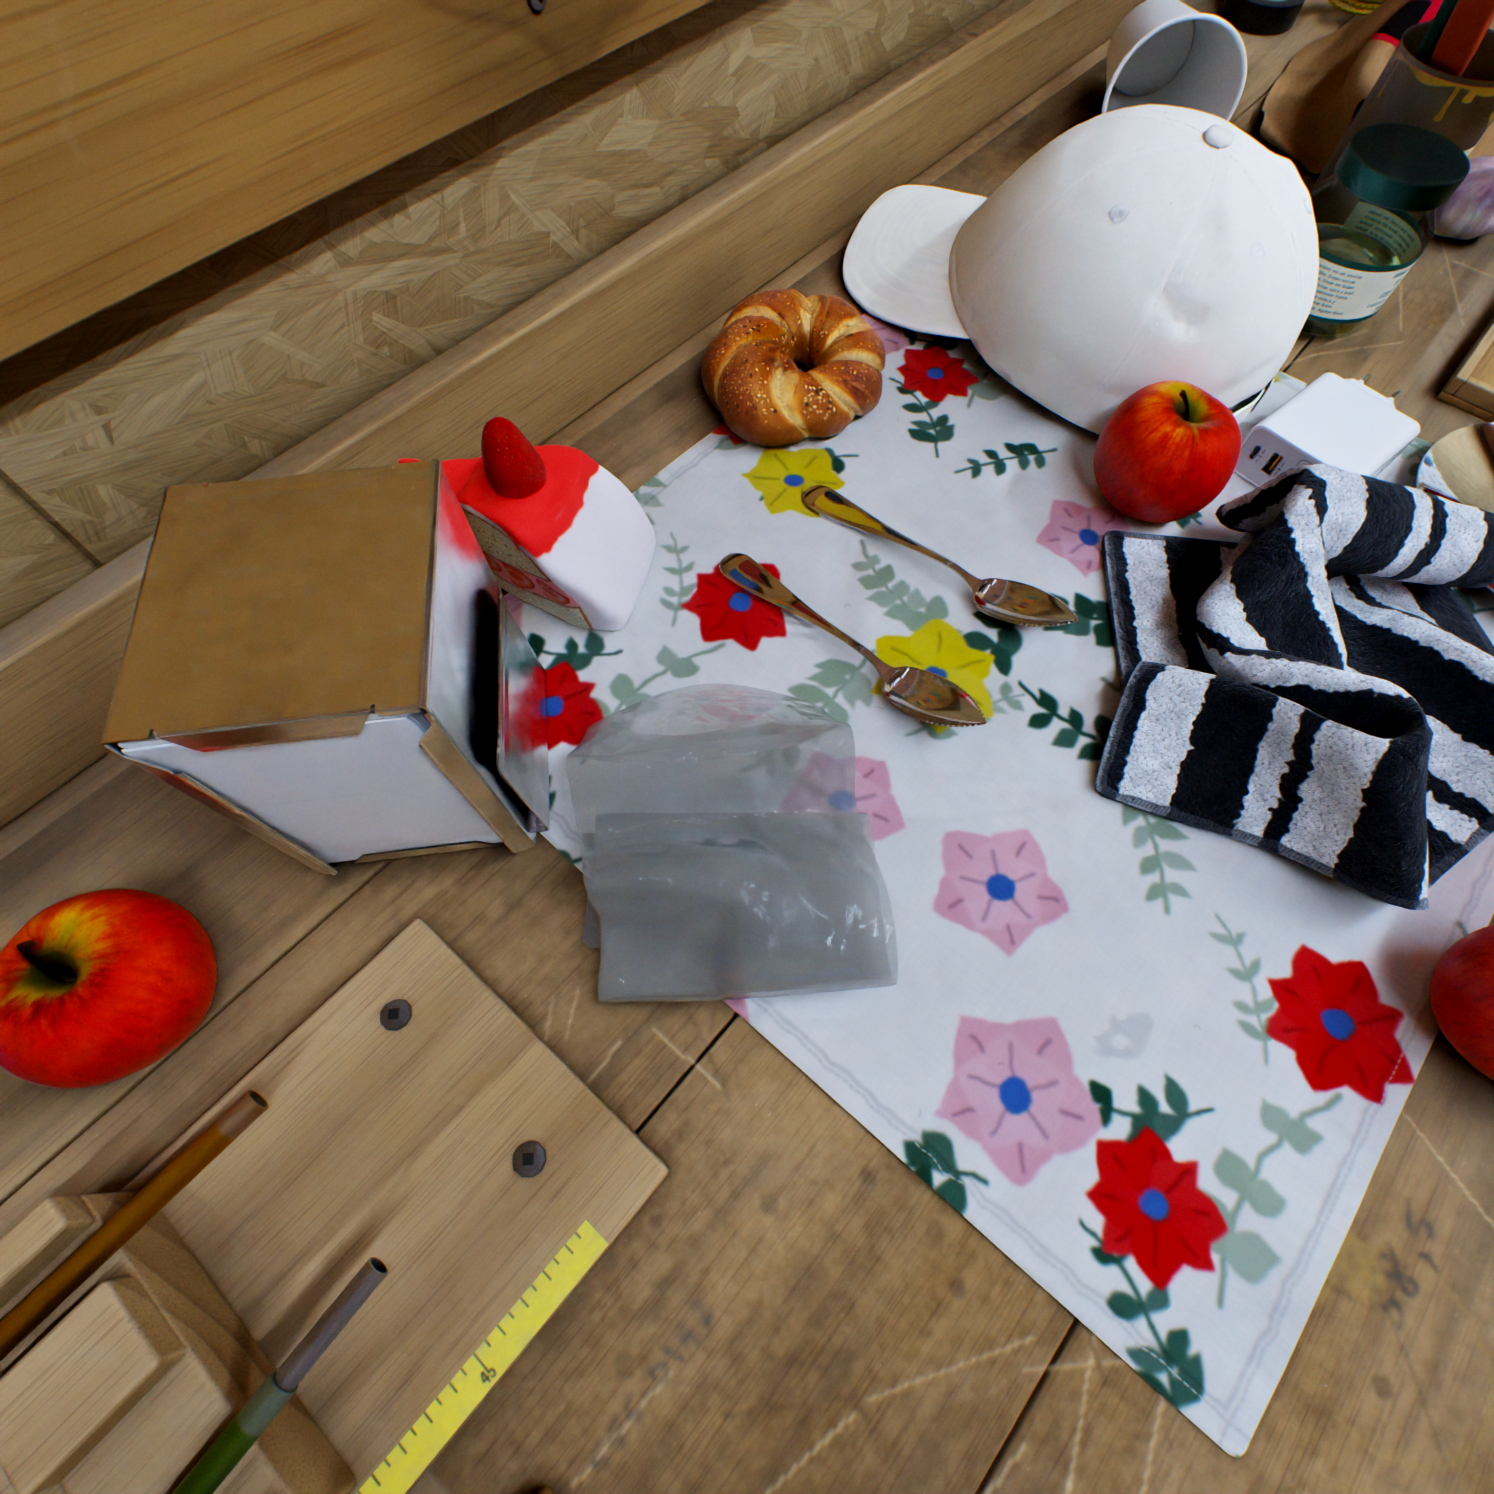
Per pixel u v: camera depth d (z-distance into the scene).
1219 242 0.390
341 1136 0.290
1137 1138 0.302
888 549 0.430
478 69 0.313
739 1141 0.302
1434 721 0.373
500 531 0.355
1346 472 0.362
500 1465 0.259
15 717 0.328
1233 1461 0.261
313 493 0.268
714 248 0.474
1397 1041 0.319
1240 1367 0.271
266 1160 0.286
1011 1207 0.292
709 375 0.457
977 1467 0.260
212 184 0.270
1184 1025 0.321
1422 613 0.409
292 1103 0.295
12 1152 0.298
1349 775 0.315
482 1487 0.256
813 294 0.530
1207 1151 0.300
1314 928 0.339
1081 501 0.448
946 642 0.403
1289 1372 0.271
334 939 0.334
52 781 0.358
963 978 0.329
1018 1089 0.310
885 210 0.530
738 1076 0.312
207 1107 0.305
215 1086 0.308
